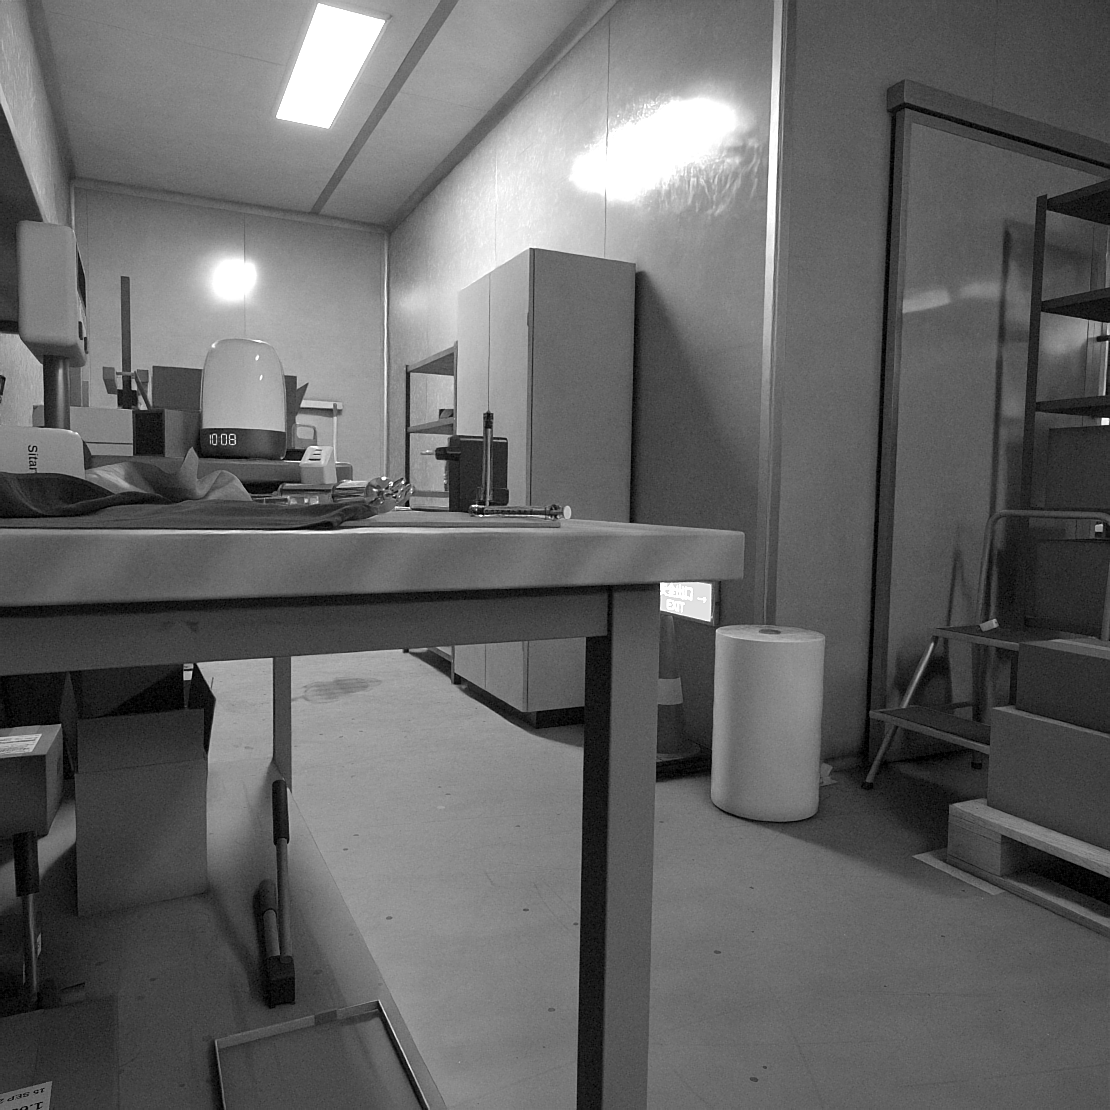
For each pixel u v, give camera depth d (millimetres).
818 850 2113
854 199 2644
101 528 480
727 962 1597
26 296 1073
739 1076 1283
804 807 2301
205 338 5888
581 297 3108
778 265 2531
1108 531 2995
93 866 1334
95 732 1305
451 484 917
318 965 1205
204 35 3725
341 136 4762
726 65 2725
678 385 2993
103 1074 699
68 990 1055
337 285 6253
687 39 2914
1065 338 3045
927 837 2207
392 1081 971
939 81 2767
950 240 2760
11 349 2871
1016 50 2914
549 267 3045
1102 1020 1438
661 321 3084
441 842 2122
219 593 448
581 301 3109
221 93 4269
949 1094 1252
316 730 3094
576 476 3150
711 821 2290
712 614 2794
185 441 1225
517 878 1931
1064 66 3026
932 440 2787
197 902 1383
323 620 508
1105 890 1921
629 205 3272
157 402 1767
